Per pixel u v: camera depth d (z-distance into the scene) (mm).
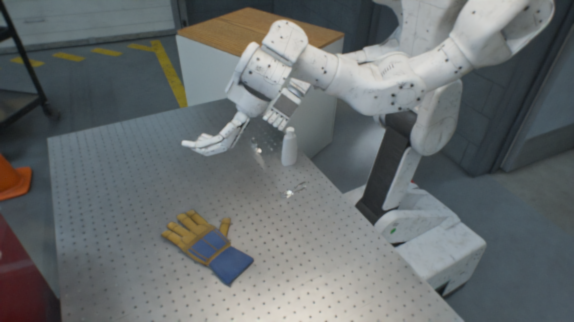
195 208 1053
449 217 1550
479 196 2244
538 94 2098
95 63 3598
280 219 1027
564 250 1939
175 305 821
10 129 2688
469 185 2320
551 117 2232
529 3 692
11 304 801
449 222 1535
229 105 1513
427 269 1374
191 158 1233
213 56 2023
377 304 833
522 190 2295
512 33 769
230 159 1233
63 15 3704
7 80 3273
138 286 856
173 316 801
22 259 918
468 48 753
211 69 2090
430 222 1497
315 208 1063
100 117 2843
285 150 1172
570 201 2229
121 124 1383
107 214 1028
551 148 2489
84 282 862
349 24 3218
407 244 1464
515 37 782
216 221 1016
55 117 2784
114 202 1065
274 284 866
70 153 1239
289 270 897
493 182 2348
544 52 1898
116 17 3906
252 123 1410
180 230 969
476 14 730
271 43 711
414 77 780
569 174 2428
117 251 931
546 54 1915
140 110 2938
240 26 2221
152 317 798
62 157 1227
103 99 3059
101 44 3974
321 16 3612
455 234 1510
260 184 1139
